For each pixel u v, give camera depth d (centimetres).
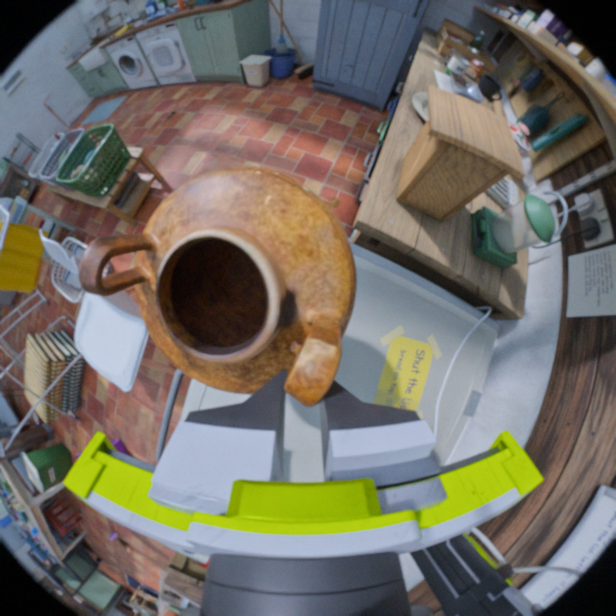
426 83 42.8
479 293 39.2
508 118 47.5
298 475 35.7
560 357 25.1
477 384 38.9
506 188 37.5
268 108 134.0
